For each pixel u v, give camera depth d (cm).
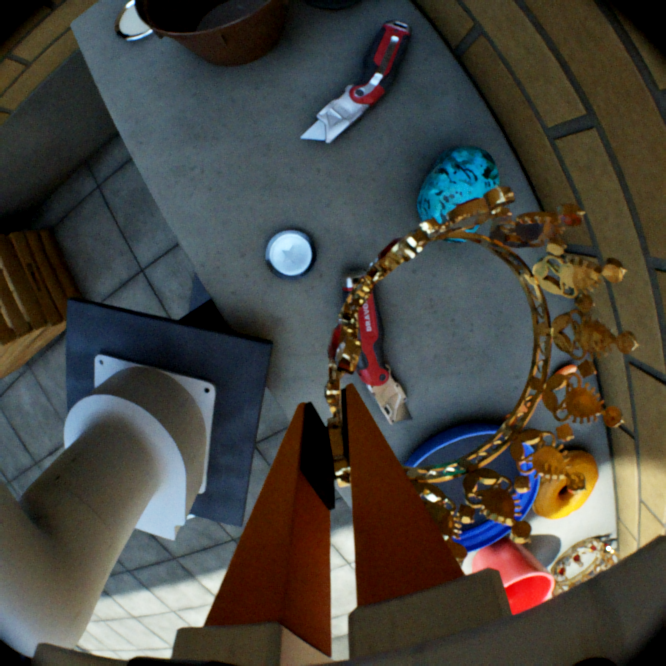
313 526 9.2
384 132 34.3
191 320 57.5
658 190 17.9
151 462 29.1
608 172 22.5
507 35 22.4
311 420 12.1
